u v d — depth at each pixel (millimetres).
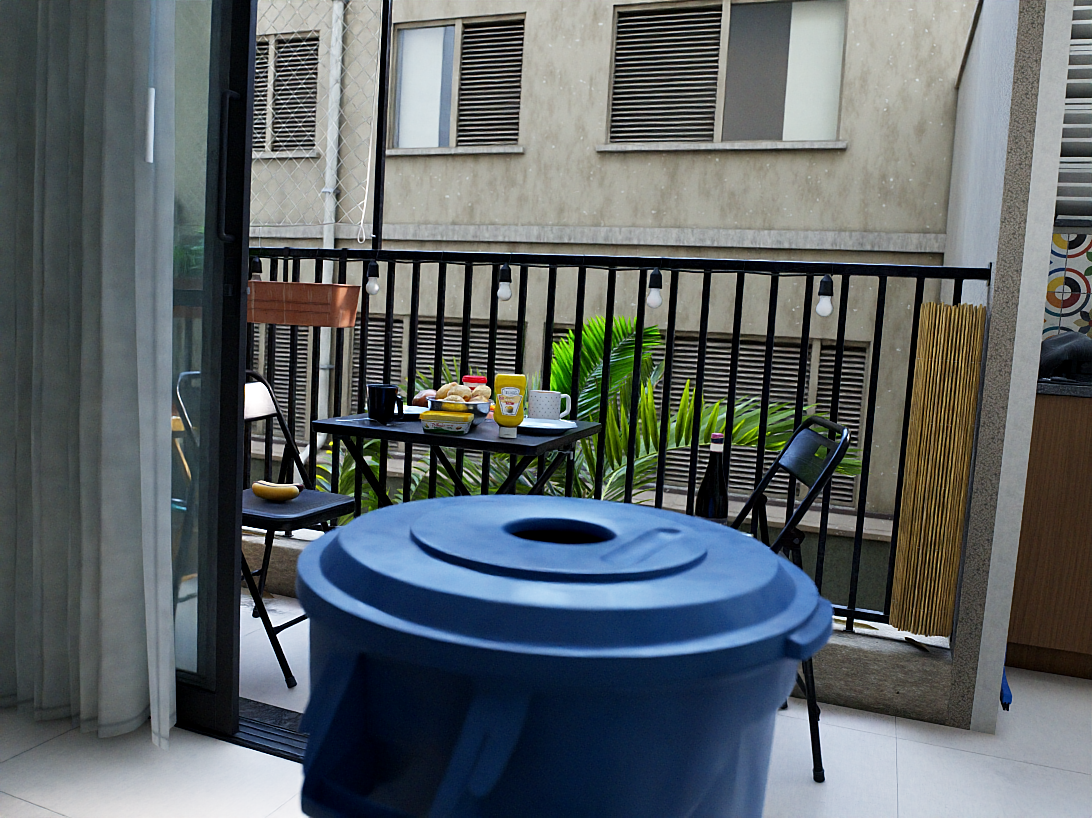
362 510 7291
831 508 6183
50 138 1826
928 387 2203
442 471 3404
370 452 3317
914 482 2235
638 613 779
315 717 792
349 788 812
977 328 2163
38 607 1936
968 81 4882
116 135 1781
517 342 2773
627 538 995
